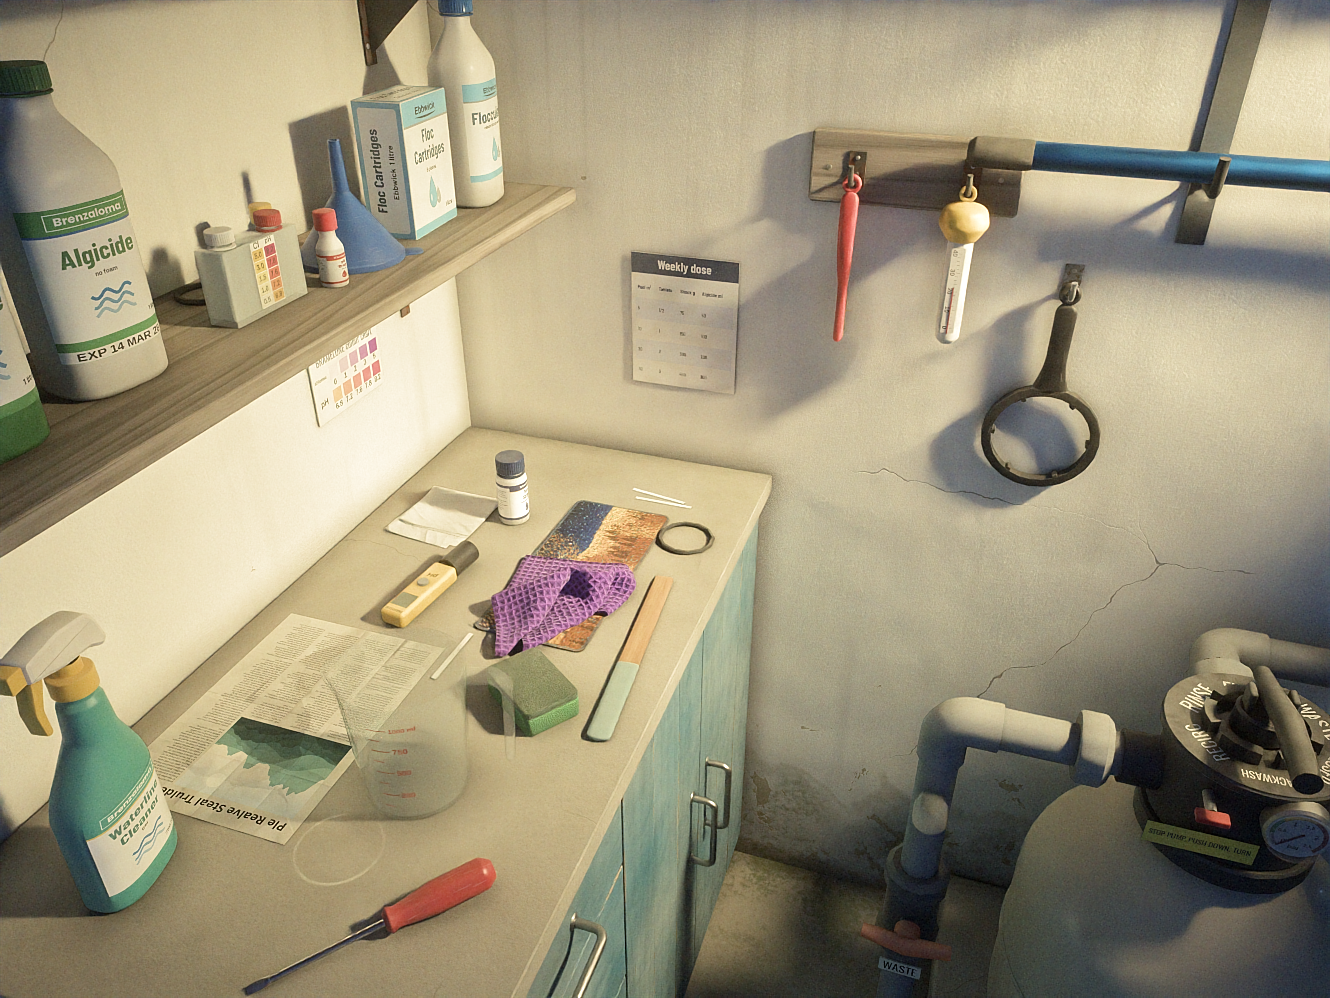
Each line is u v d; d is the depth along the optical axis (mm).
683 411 1536
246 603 1206
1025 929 1243
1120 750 1145
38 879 892
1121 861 1176
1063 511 1418
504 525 1400
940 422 1412
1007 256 1276
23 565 905
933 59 1194
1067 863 1220
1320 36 1067
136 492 1016
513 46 1347
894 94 1226
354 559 1326
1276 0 1064
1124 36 1123
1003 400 1347
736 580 1472
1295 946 1094
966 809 1741
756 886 1909
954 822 1764
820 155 1273
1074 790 1341
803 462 1512
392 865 907
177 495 1070
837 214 1318
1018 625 1531
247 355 869
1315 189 1087
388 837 934
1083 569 1452
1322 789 1022
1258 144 1132
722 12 1243
